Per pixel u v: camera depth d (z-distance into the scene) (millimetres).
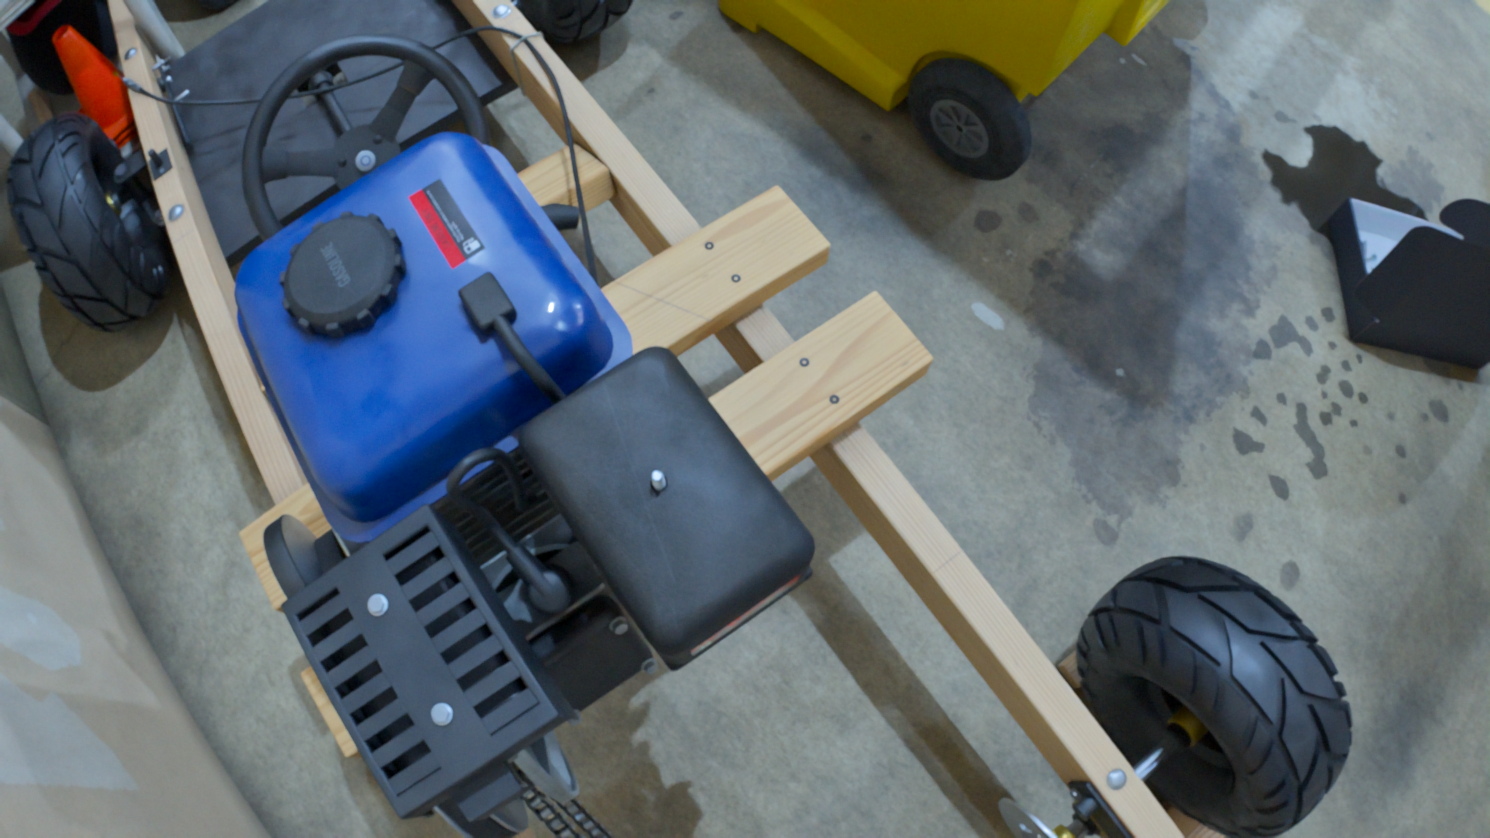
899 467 1158
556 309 475
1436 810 995
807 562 436
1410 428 1213
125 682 879
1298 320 1269
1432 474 1186
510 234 488
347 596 445
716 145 1325
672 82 1368
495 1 1050
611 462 435
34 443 1030
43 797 569
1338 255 1306
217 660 1021
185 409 1143
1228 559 1129
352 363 456
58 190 893
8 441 944
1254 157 1382
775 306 1232
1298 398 1220
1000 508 1144
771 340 891
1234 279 1288
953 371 1209
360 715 453
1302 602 1109
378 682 430
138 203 1092
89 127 1007
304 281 453
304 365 454
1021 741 1039
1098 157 1354
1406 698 1059
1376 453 1195
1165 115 1399
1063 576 1115
